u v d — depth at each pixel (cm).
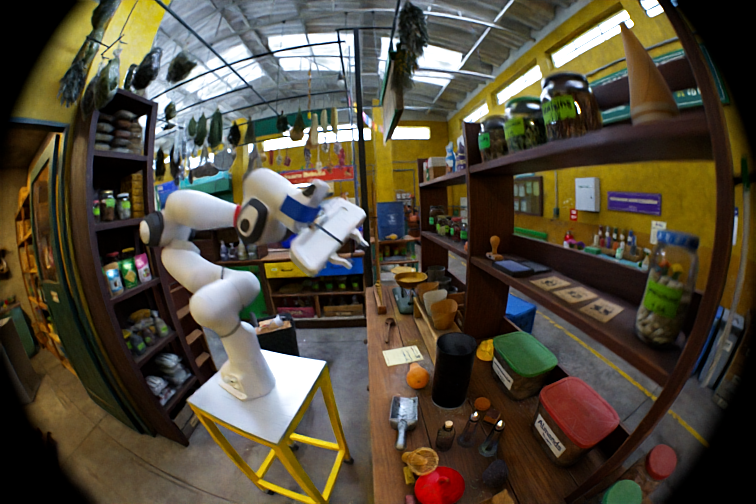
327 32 328.1
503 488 23.6
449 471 27.4
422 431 43.8
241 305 55.6
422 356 75.0
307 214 46.5
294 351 169.6
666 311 12.6
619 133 16.5
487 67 386.5
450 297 108.0
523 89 313.8
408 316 105.9
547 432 29.6
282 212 45.4
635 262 146.5
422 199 136.8
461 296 108.6
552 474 22.0
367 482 79.0
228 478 67.1
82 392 63.5
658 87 8.6
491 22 223.3
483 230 71.9
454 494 22.4
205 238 236.3
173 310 108.5
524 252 65.3
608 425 19.9
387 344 84.3
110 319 58.2
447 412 48.8
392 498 26.5
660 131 9.9
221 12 202.6
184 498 41.3
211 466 71.0
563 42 179.9
